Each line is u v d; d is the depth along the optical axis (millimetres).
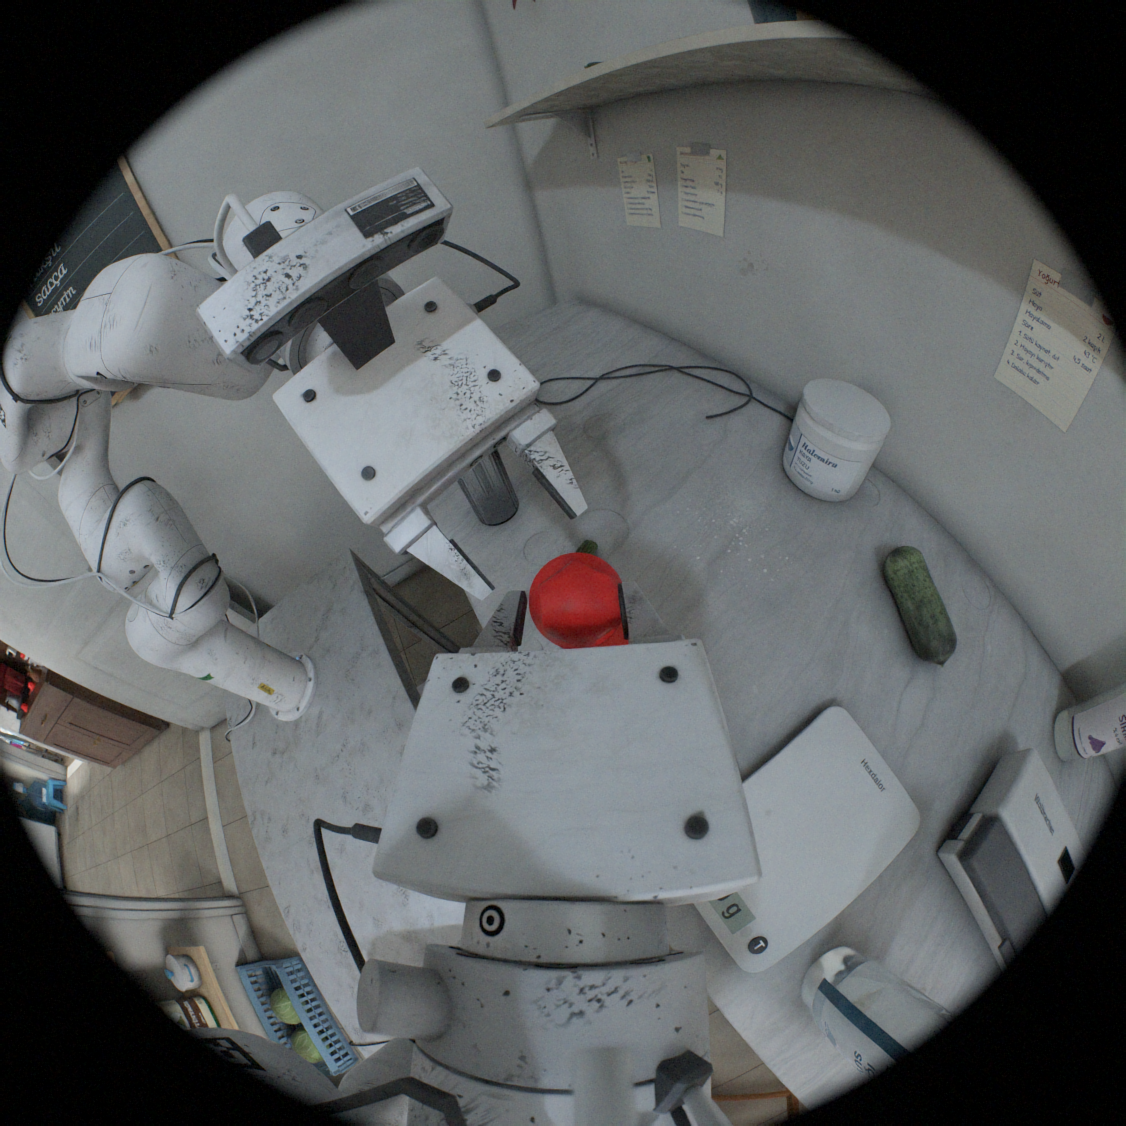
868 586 354
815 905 194
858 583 359
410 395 149
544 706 114
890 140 132
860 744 260
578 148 497
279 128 316
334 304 100
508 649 158
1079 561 167
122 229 237
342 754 459
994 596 296
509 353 158
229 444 806
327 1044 441
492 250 831
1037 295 110
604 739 102
